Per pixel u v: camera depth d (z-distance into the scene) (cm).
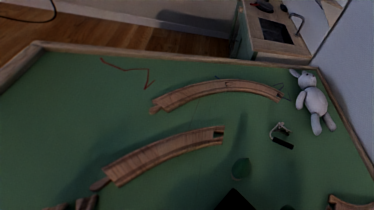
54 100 26.3
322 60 76.3
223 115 38.5
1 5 70.1
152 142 28.7
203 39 116.6
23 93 25.2
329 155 45.6
